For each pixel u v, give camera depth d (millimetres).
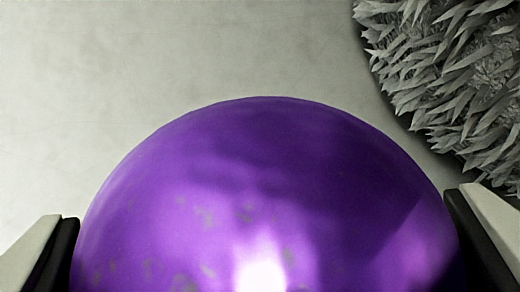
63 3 168
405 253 80
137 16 170
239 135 83
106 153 160
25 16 166
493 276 85
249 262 76
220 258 76
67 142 159
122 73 165
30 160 157
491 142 142
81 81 164
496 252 89
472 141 146
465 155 156
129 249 80
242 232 77
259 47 172
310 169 80
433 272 82
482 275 89
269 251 76
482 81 138
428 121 157
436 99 150
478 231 93
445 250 85
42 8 167
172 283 77
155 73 166
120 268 80
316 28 175
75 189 157
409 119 172
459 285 86
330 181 80
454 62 140
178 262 77
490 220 93
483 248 90
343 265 77
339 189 80
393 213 81
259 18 174
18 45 164
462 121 149
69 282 90
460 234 97
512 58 128
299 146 82
